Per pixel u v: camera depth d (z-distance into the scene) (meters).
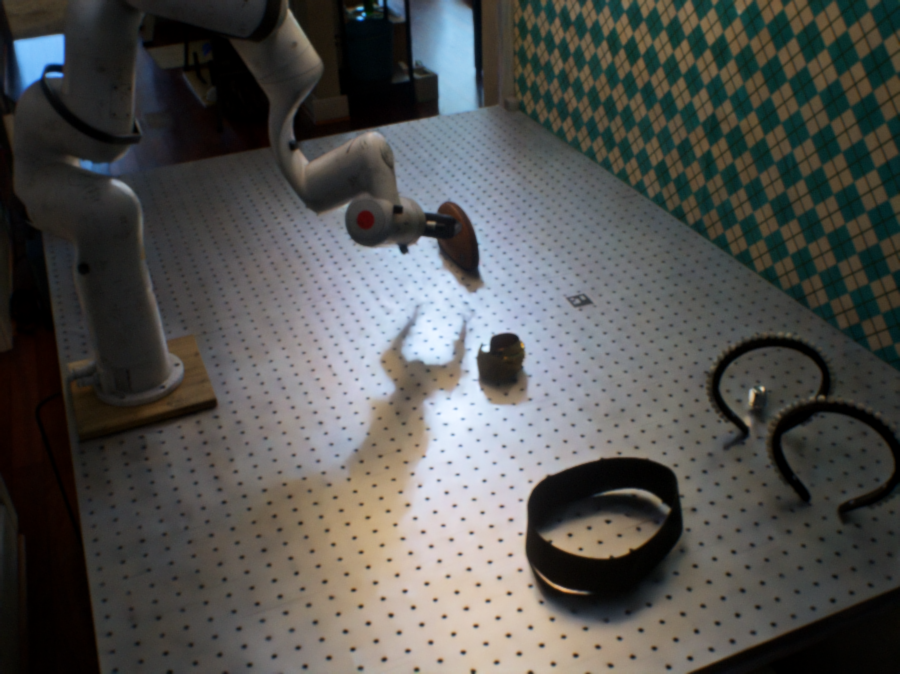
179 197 1.929
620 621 0.992
